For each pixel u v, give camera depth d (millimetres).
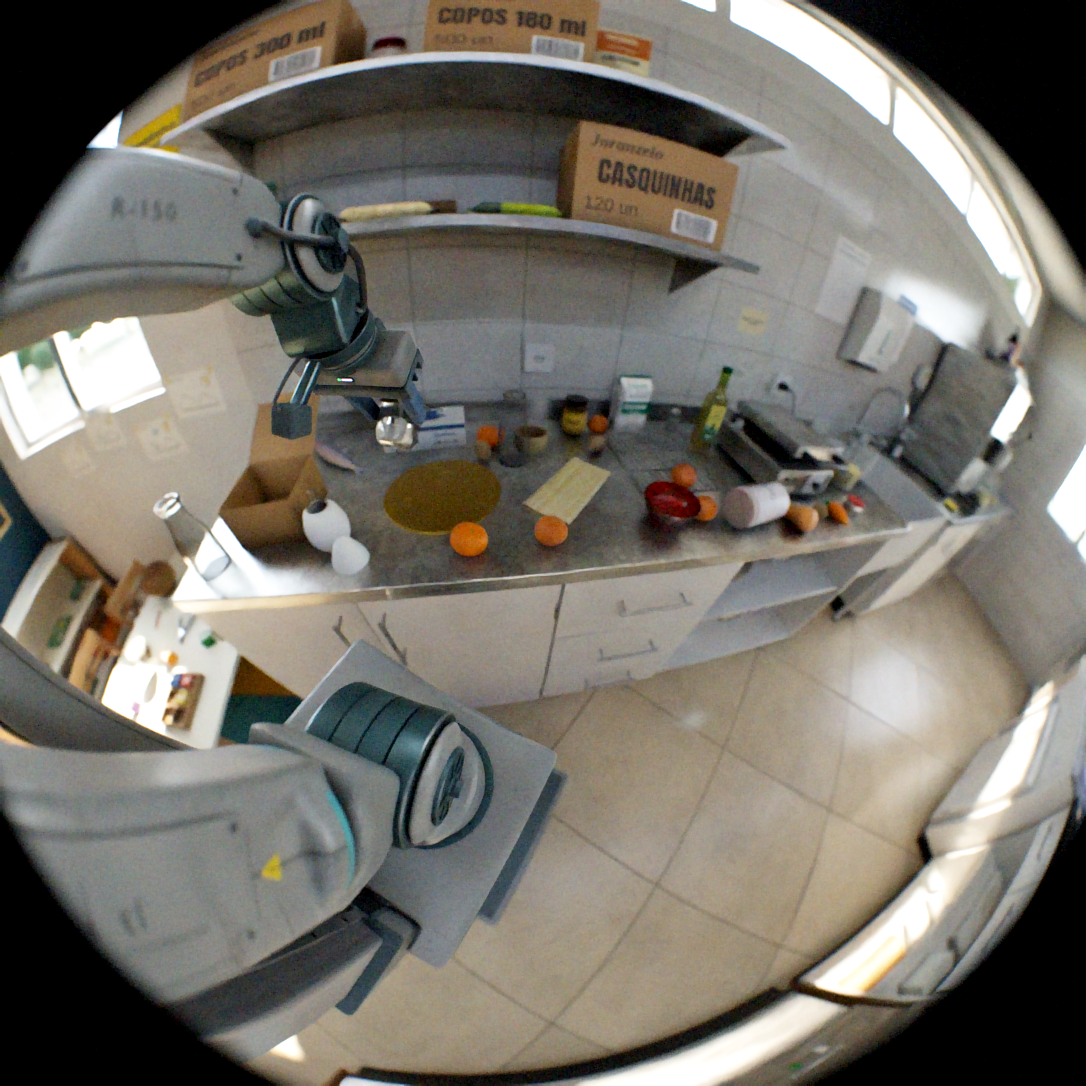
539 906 761
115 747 104
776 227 650
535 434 924
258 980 58
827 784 1006
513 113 423
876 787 954
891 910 487
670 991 529
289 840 89
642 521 719
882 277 730
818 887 714
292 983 72
